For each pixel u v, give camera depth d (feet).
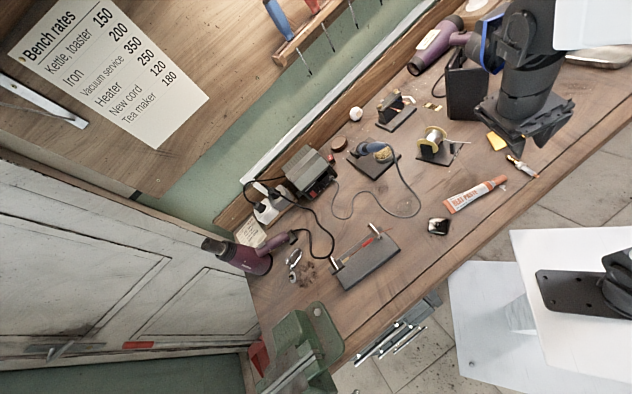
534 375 2.743
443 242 1.514
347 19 2.116
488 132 1.721
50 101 1.460
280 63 1.855
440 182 1.731
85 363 2.915
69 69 1.426
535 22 0.703
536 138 1.250
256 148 2.445
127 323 2.912
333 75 2.376
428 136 1.750
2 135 1.507
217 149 2.249
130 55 1.519
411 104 2.304
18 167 1.531
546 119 1.052
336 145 2.510
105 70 1.504
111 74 1.528
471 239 1.436
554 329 1.159
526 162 1.482
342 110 2.598
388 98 2.171
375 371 3.652
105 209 1.948
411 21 2.378
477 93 1.615
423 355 3.429
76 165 1.788
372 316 1.531
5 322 2.149
